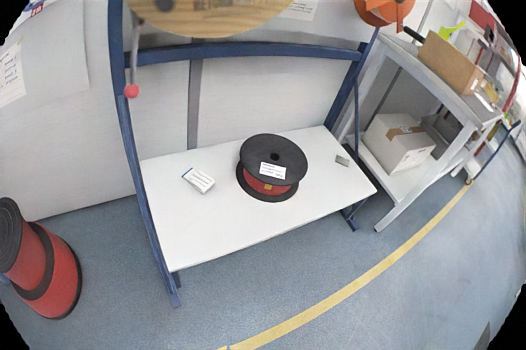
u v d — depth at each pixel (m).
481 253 1.329
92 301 0.758
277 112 1.136
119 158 0.903
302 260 1.096
